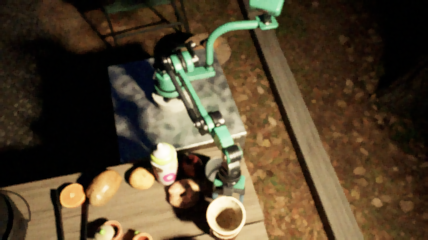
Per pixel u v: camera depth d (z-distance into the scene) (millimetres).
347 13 2665
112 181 972
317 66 2346
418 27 2592
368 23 2604
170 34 2495
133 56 2054
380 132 2057
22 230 878
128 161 1116
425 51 1866
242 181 834
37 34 2467
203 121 816
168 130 1183
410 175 1901
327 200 1723
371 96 2177
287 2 2724
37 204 990
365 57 2403
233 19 2598
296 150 1961
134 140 1158
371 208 1795
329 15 2651
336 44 2472
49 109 2100
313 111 2135
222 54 1908
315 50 2432
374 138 2035
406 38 2523
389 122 2099
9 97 2149
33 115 2077
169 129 1186
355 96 2206
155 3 2051
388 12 2680
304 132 1946
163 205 996
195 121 779
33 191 1012
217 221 953
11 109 2098
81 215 975
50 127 2030
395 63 2349
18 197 1001
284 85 2136
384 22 2613
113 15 2597
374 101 2187
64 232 948
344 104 2169
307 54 2410
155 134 1173
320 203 1736
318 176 1796
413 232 1729
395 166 1932
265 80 2266
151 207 992
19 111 2091
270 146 1987
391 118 2116
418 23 2616
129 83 1296
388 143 2017
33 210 980
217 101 1257
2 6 2625
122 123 1195
